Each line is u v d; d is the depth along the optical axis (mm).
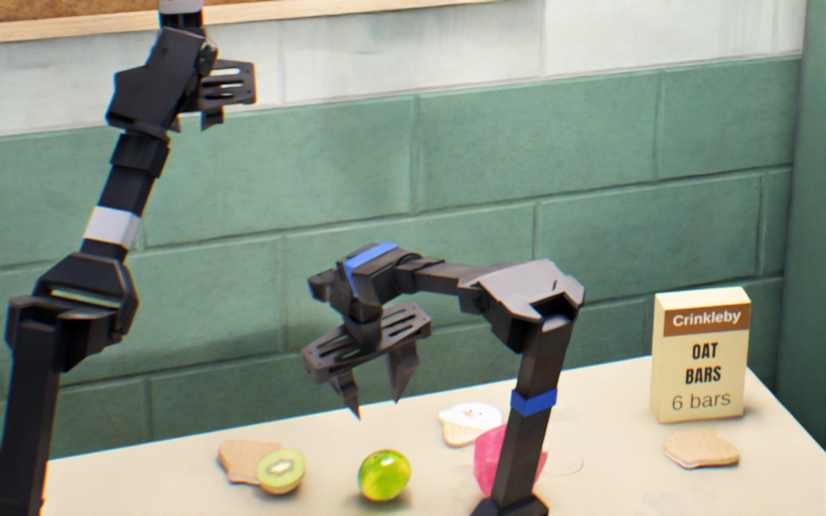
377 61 2821
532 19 2908
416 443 2452
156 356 2821
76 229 2707
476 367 3063
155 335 2810
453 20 2852
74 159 2674
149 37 2664
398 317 2243
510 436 1959
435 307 2996
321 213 2861
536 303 1894
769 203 3206
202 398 2875
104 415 2816
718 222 3174
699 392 2536
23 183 2654
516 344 1900
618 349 3170
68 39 2617
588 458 2442
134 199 1935
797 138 3177
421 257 2094
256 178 2798
